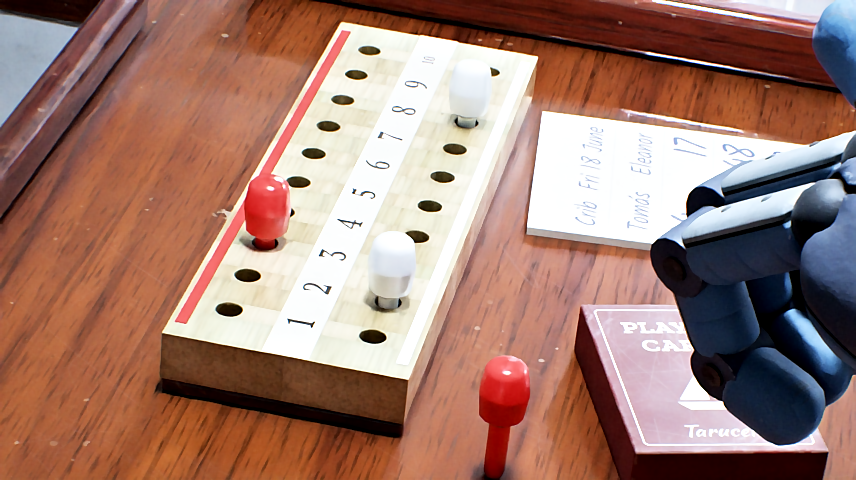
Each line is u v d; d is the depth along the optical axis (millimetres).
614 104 1087
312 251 907
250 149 1019
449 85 998
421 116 1006
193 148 1014
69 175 985
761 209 446
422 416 869
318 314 871
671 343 890
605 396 869
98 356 879
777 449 840
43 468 820
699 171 1036
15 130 966
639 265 972
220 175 998
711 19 1112
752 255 449
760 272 452
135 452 833
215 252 899
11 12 2022
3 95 2061
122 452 832
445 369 895
